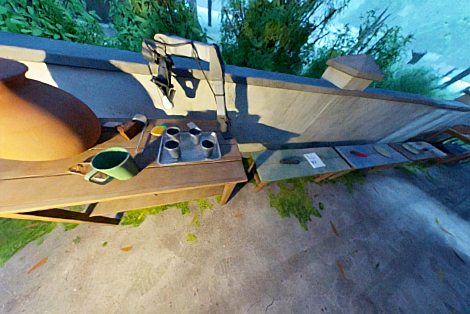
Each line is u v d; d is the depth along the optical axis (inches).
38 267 30.12
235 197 51.10
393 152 65.97
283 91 36.02
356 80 38.11
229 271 36.00
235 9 75.63
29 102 13.94
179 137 25.23
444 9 361.29
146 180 20.53
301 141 63.72
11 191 16.28
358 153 57.29
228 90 32.20
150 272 32.99
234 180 23.66
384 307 37.18
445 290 43.14
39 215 20.48
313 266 40.58
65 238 34.20
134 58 24.62
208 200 48.26
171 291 31.52
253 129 47.66
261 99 36.75
